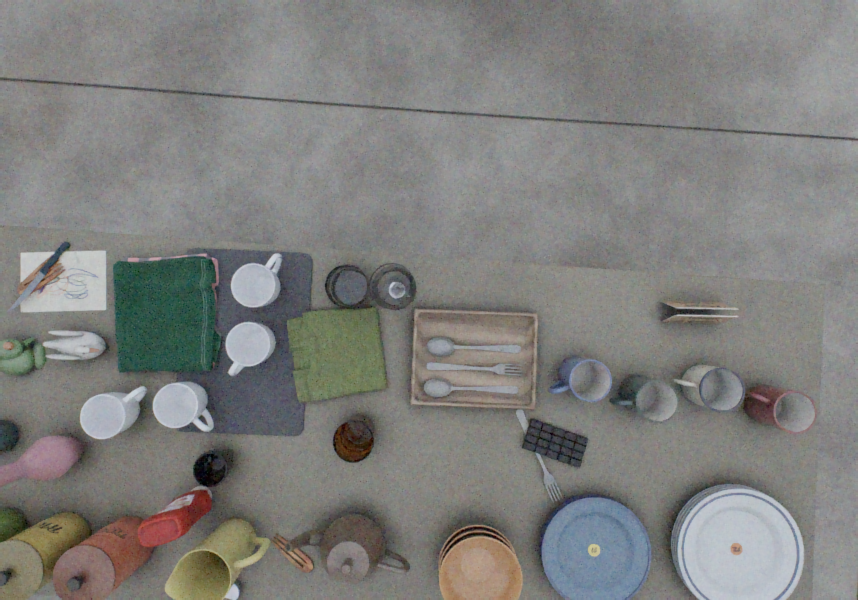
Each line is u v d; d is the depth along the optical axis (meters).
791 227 1.848
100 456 1.068
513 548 1.002
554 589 1.059
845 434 1.823
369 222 1.849
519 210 1.850
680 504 1.065
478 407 1.072
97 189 1.853
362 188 1.853
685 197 1.852
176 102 1.864
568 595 1.028
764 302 1.080
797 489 1.066
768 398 1.002
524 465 1.068
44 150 1.857
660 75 1.868
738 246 1.846
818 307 1.079
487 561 1.004
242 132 1.860
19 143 1.858
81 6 1.876
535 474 1.067
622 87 1.866
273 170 1.855
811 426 0.976
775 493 1.066
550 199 1.852
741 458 1.068
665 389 1.014
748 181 1.854
